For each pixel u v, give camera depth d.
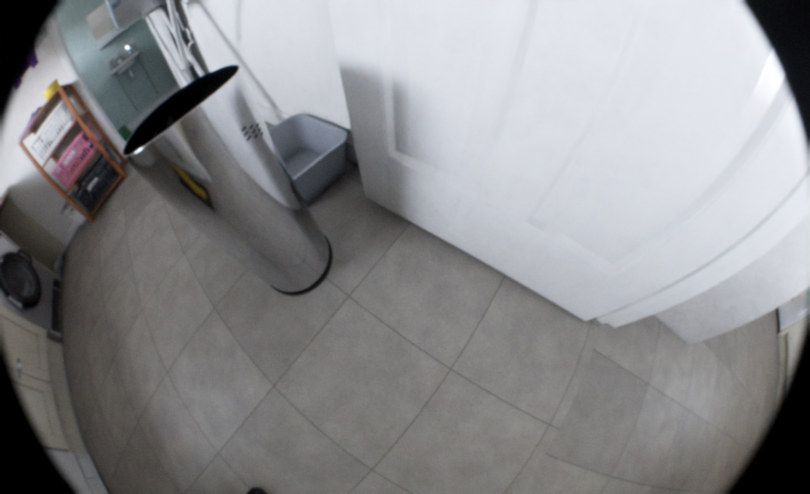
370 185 0.647
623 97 0.165
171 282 0.584
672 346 0.414
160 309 0.531
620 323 0.459
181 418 0.365
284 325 0.535
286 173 0.376
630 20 0.094
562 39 0.161
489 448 0.377
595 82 0.172
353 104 0.433
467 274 0.598
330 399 0.447
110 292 0.539
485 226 0.492
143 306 0.529
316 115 0.752
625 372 0.416
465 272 0.601
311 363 0.489
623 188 0.237
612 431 0.336
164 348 0.467
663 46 0.087
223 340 0.504
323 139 0.776
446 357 0.496
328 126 0.707
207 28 0.644
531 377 0.455
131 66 1.008
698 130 0.108
